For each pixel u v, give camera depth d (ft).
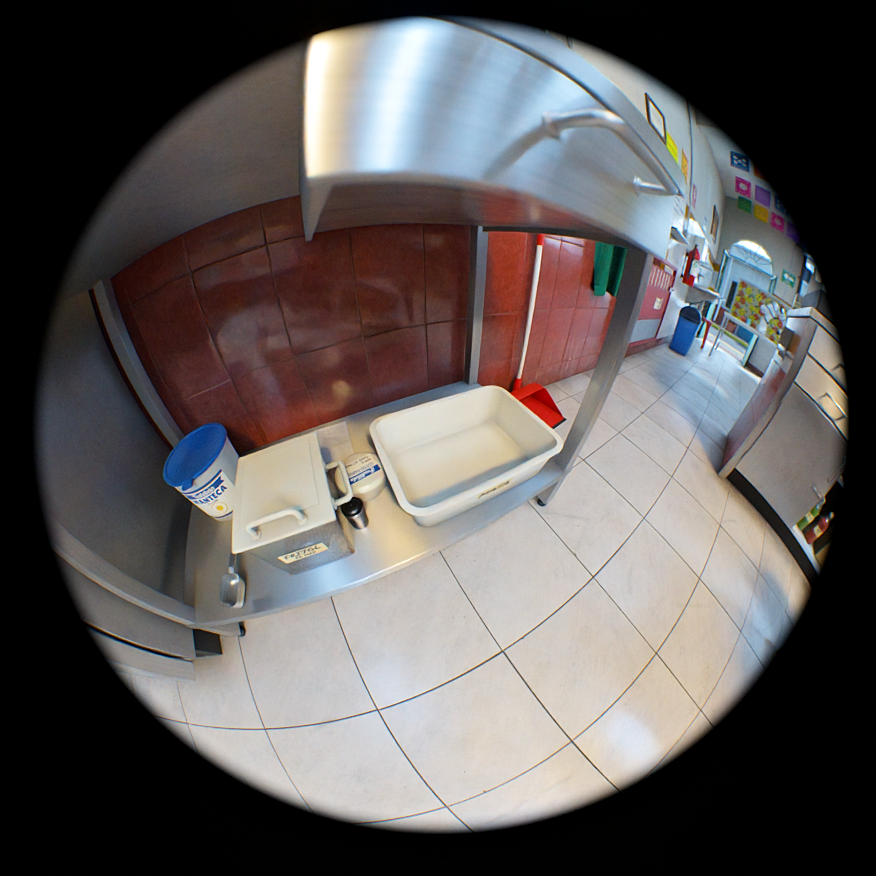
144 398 1.107
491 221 1.213
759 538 1.344
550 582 1.754
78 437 0.429
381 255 1.764
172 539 1.186
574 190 0.371
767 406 1.442
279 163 0.568
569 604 1.578
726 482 2.201
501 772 0.535
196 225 0.822
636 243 0.585
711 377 5.068
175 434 1.436
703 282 6.615
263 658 1.137
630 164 0.342
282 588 1.171
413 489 1.792
